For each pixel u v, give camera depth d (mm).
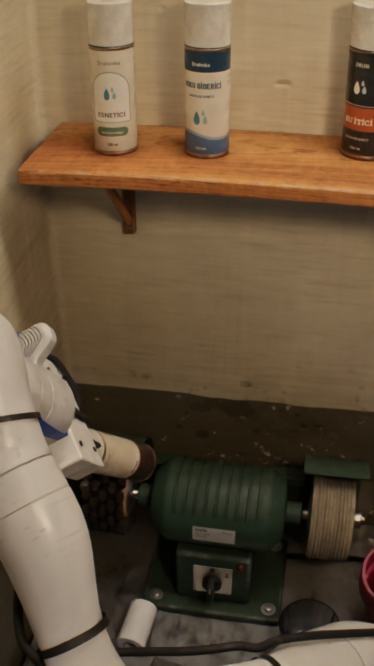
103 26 792
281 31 872
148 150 891
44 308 1097
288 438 1235
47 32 922
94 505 1081
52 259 1108
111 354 1199
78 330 1184
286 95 916
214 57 798
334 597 1174
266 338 1128
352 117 840
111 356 1201
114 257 1096
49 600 506
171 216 1041
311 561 1236
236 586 1125
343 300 1067
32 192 1001
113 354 1198
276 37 878
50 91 967
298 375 1157
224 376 1184
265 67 901
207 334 1143
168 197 1026
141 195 1031
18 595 515
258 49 890
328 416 1193
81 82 953
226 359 1164
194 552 1103
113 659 540
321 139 919
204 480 1073
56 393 674
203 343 1154
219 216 1028
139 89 946
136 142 888
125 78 831
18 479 511
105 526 1095
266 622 1129
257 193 815
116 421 1281
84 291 1139
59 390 681
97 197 1045
